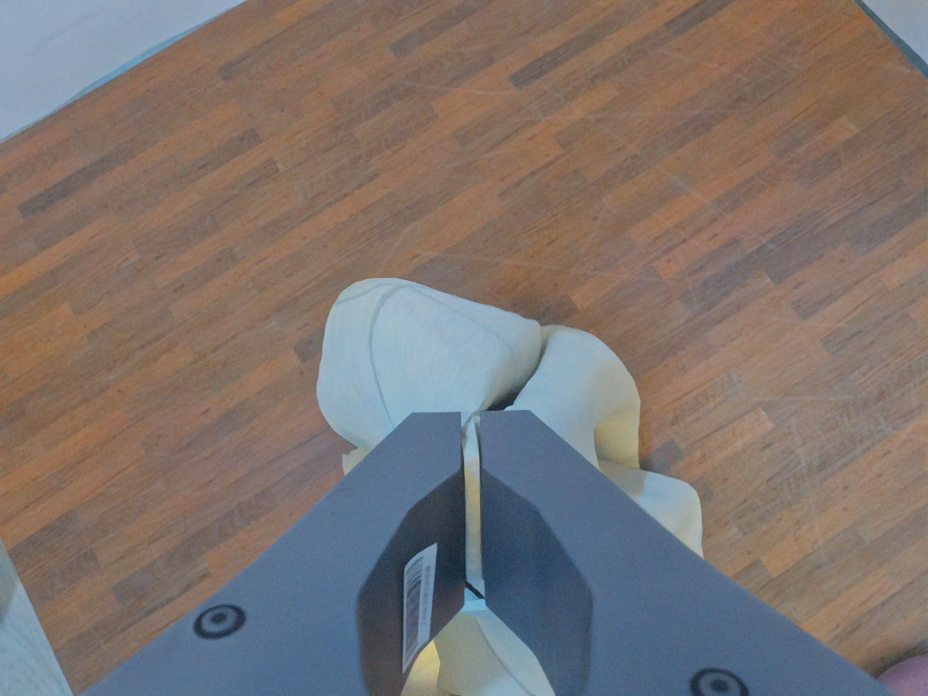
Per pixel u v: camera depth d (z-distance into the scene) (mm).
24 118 593
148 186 580
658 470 506
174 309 554
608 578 89
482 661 311
